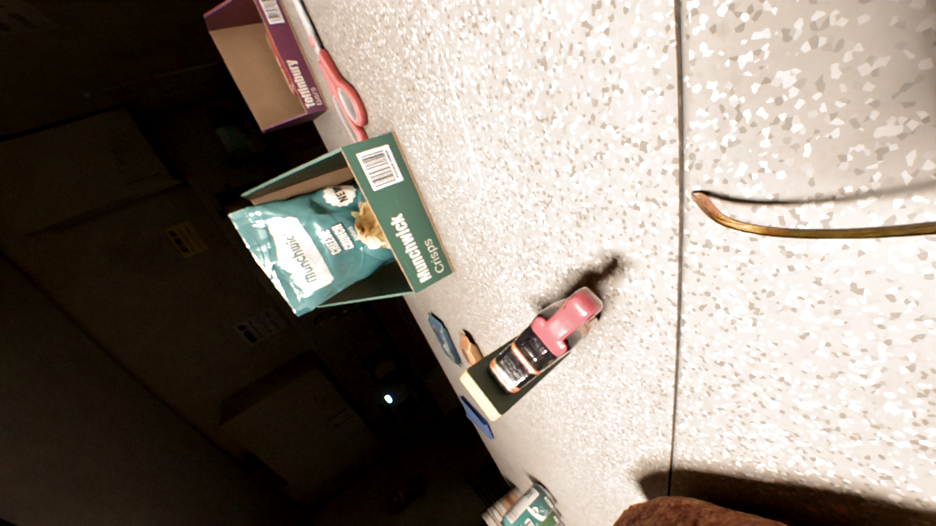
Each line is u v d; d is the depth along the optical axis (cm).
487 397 18.0
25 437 100.4
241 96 147.4
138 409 167.5
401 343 237.0
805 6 6.7
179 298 186.4
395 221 30.5
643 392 20.5
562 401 32.1
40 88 89.6
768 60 7.9
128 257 165.4
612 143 12.9
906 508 10.7
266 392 213.3
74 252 149.1
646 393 20.3
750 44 8.0
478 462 289.7
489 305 33.4
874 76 6.5
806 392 11.9
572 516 59.7
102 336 165.2
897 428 9.8
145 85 120.8
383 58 23.1
